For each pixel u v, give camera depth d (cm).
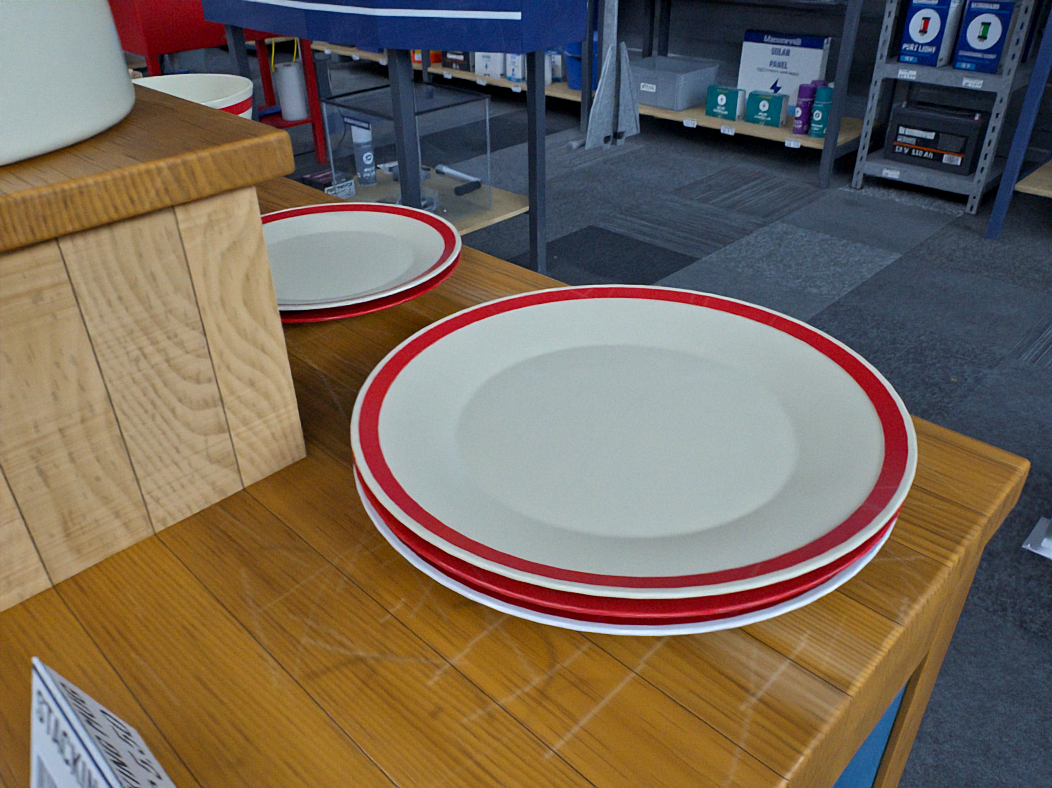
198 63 502.7
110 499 35.8
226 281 36.0
